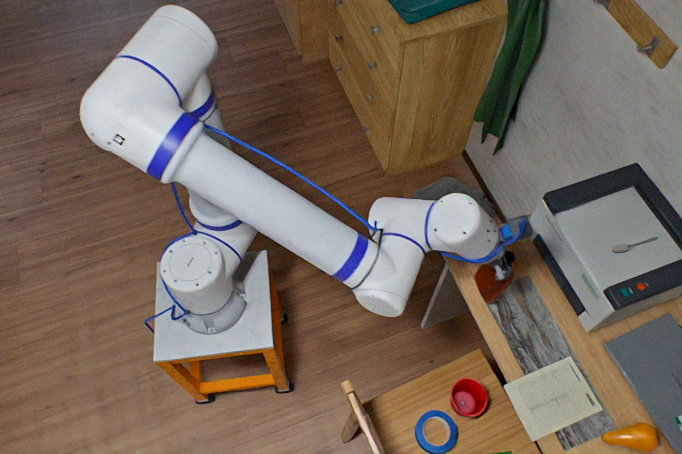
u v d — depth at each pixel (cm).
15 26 310.7
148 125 89.4
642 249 142.0
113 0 322.1
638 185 149.1
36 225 247.7
